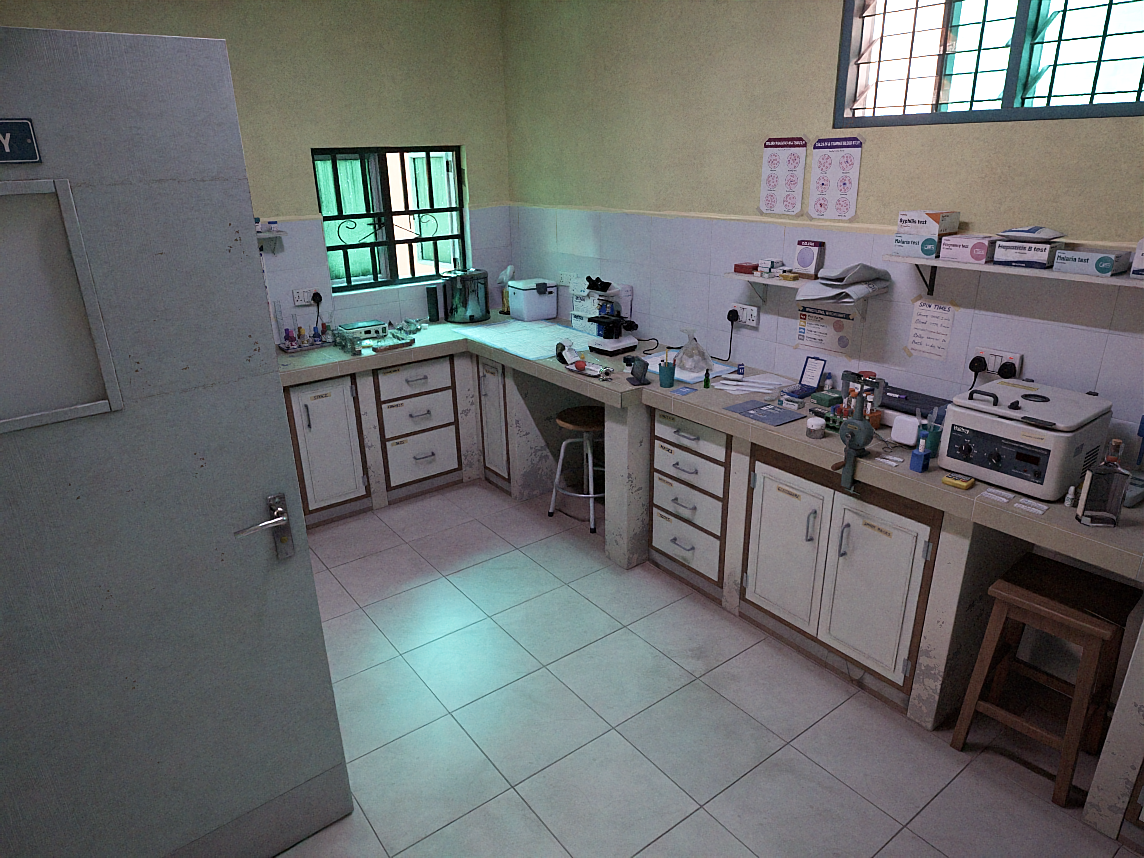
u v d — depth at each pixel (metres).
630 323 3.587
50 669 1.524
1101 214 2.135
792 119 2.889
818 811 2.114
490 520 3.877
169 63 1.382
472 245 4.552
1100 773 1.980
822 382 3.047
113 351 1.449
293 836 2.032
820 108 2.781
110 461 1.496
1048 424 1.935
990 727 2.400
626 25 3.485
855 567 2.487
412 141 4.156
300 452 3.682
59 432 1.425
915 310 2.651
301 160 3.832
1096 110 2.094
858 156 2.698
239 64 3.541
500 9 4.251
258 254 1.577
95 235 1.379
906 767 2.255
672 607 3.093
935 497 2.140
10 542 1.419
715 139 3.217
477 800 2.184
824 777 2.229
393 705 2.576
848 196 2.766
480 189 4.491
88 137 1.332
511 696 2.605
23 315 1.354
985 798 2.137
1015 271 2.190
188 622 1.687
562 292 4.383
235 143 1.491
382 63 3.941
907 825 2.060
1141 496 1.975
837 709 2.501
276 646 1.848
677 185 3.460
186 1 3.343
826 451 2.415
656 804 2.154
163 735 1.718
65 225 1.342
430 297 4.377
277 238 3.856
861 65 2.695
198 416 1.584
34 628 1.484
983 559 2.240
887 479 2.255
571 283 4.087
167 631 1.661
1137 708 1.868
